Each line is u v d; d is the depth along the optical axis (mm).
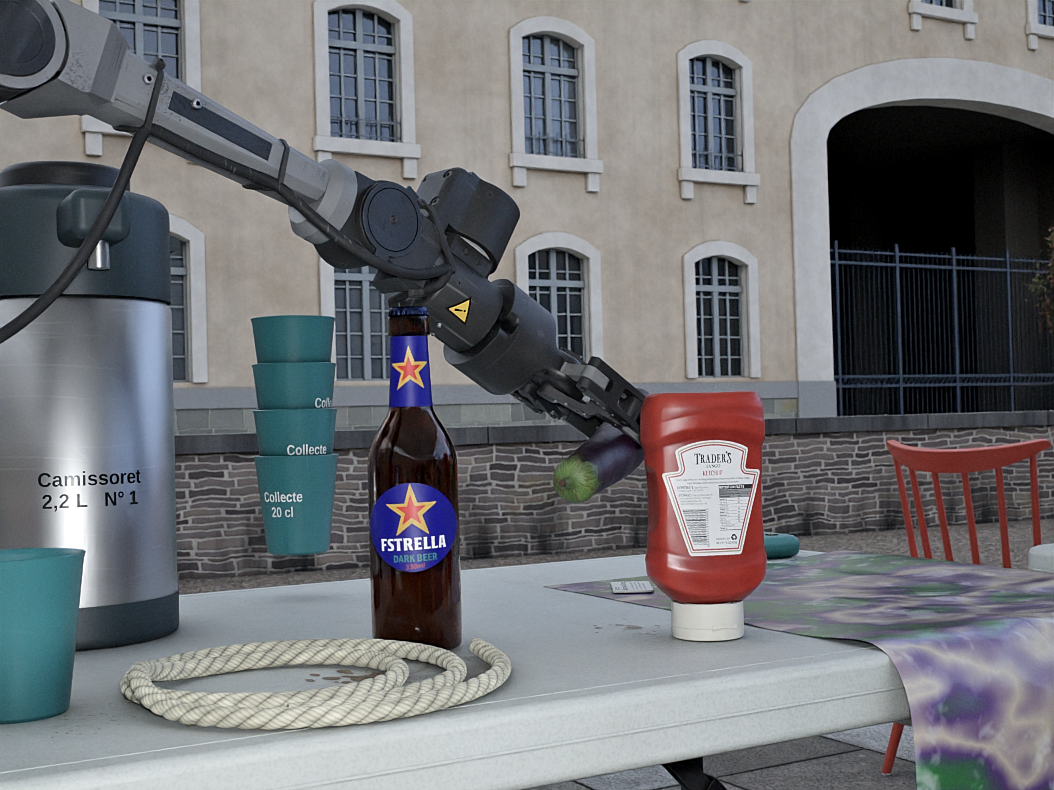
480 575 1303
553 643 895
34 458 910
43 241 913
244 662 820
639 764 734
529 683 761
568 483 916
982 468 3002
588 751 716
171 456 984
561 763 708
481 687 718
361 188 882
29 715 693
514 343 946
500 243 958
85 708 725
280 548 1148
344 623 1011
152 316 960
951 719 826
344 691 709
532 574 1300
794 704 786
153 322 961
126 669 840
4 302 915
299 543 1145
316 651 831
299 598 1165
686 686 752
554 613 1034
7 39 698
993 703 846
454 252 940
